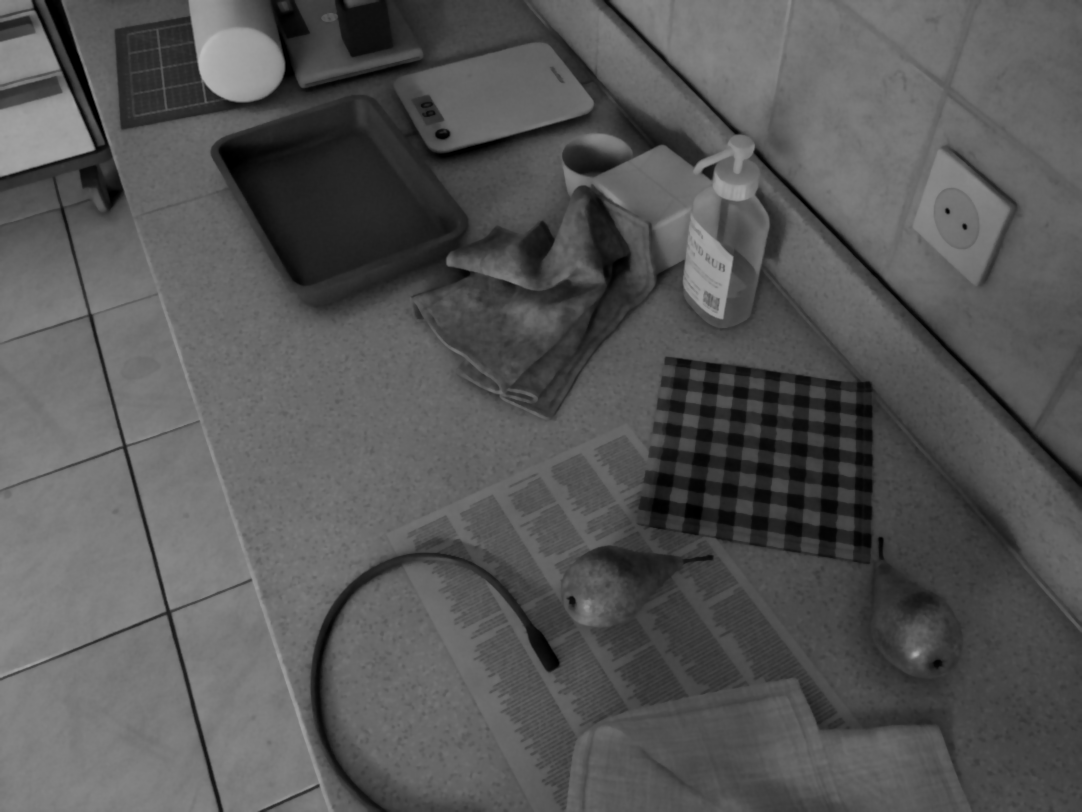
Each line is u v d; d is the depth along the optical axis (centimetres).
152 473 206.9
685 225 107.4
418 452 96.4
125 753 170.8
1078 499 79.6
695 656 82.8
